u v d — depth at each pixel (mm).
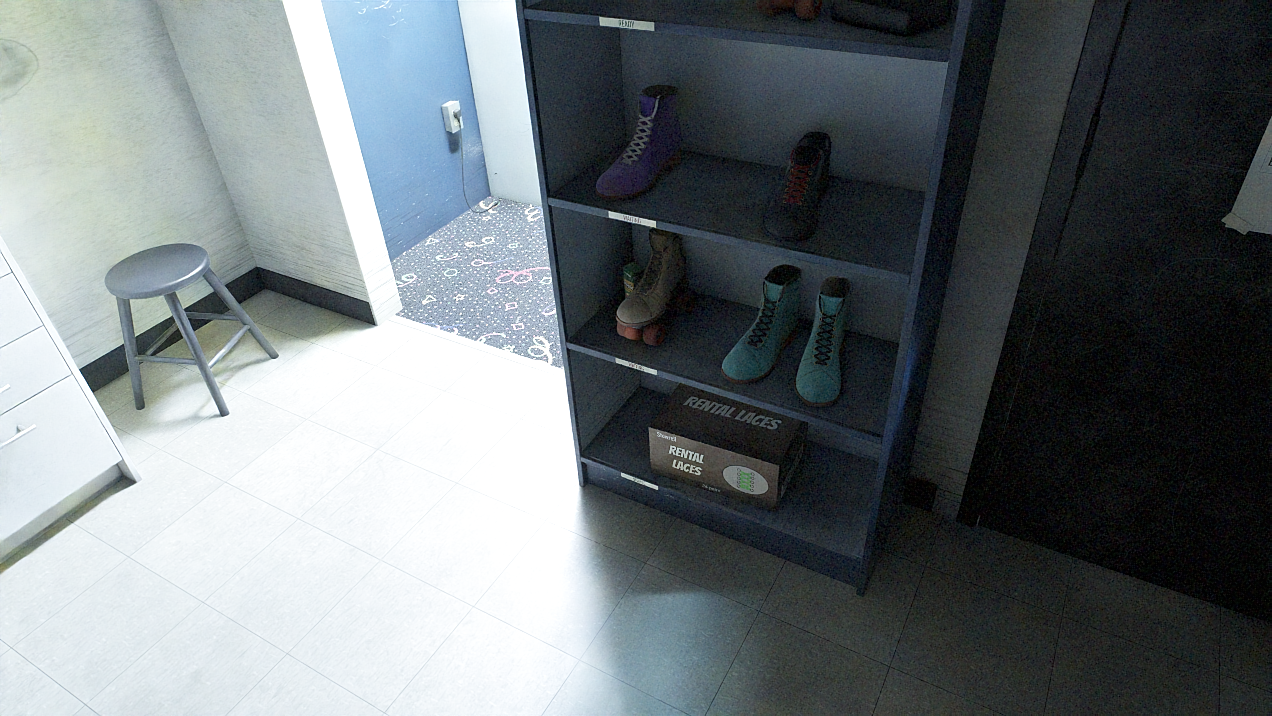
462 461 2372
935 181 1296
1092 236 1544
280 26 2364
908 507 2140
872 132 1646
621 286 2138
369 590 2021
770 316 1818
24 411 2049
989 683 1737
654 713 1724
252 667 1865
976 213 1639
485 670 1827
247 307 3118
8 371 1992
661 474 2108
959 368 1853
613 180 1683
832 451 2151
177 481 2370
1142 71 1361
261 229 3009
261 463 2412
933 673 1762
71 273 2581
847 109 1646
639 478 2111
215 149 2875
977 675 1753
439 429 2490
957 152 1379
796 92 1680
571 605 1953
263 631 1942
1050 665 1762
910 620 1869
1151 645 1786
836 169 1728
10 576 2120
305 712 1769
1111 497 1828
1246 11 1251
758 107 1741
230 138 2793
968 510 2050
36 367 2046
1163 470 1730
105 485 2355
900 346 1496
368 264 2840
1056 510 1920
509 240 3431
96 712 1797
